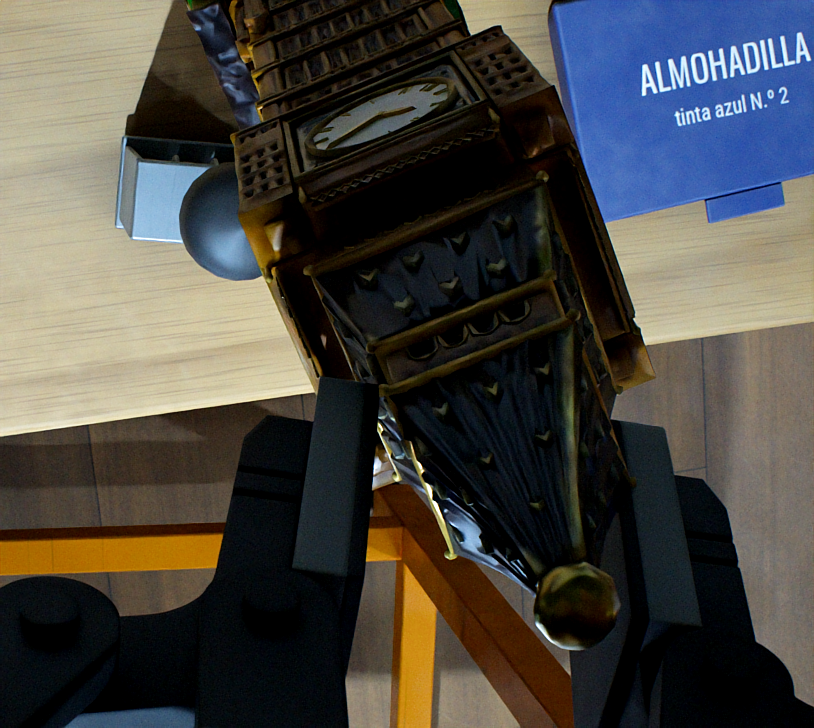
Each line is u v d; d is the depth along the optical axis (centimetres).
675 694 13.0
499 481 14.0
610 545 15.6
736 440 145.1
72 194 48.1
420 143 18.3
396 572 132.7
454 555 16.1
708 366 143.0
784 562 148.6
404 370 15.8
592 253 18.7
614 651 14.6
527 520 13.6
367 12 26.8
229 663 13.0
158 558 127.6
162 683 13.4
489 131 17.9
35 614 13.1
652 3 47.0
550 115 18.0
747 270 50.9
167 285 49.0
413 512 132.1
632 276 50.5
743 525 147.2
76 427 138.3
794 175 48.7
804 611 150.2
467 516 15.0
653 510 15.4
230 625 13.4
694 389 143.4
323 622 13.5
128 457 139.4
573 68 47.2
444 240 17.2
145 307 49.1
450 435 14.7
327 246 18.4
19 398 49.4
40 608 13.1
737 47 47.5
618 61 47.3
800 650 151.1
